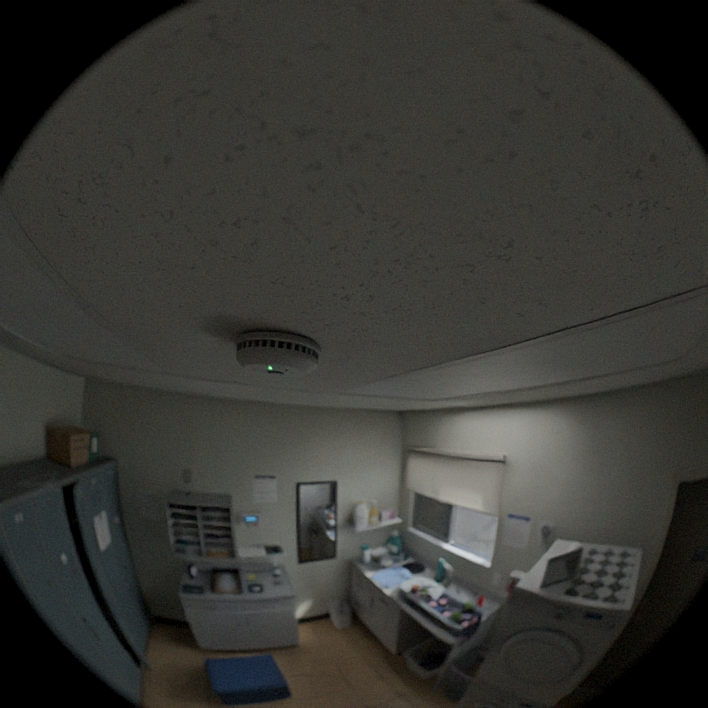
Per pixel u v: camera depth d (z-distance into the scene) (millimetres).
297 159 81
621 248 91
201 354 432
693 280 62
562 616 362
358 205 112
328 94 50
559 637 300
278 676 693
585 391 948
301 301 225
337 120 63
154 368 628
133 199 76
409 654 1191
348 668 1020
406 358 426
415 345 351
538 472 1270
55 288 115
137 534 1198
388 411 2674
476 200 99
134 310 215
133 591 826
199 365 543
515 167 72
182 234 118
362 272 177
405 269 170
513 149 63
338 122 64
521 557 1155
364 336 321
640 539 465
